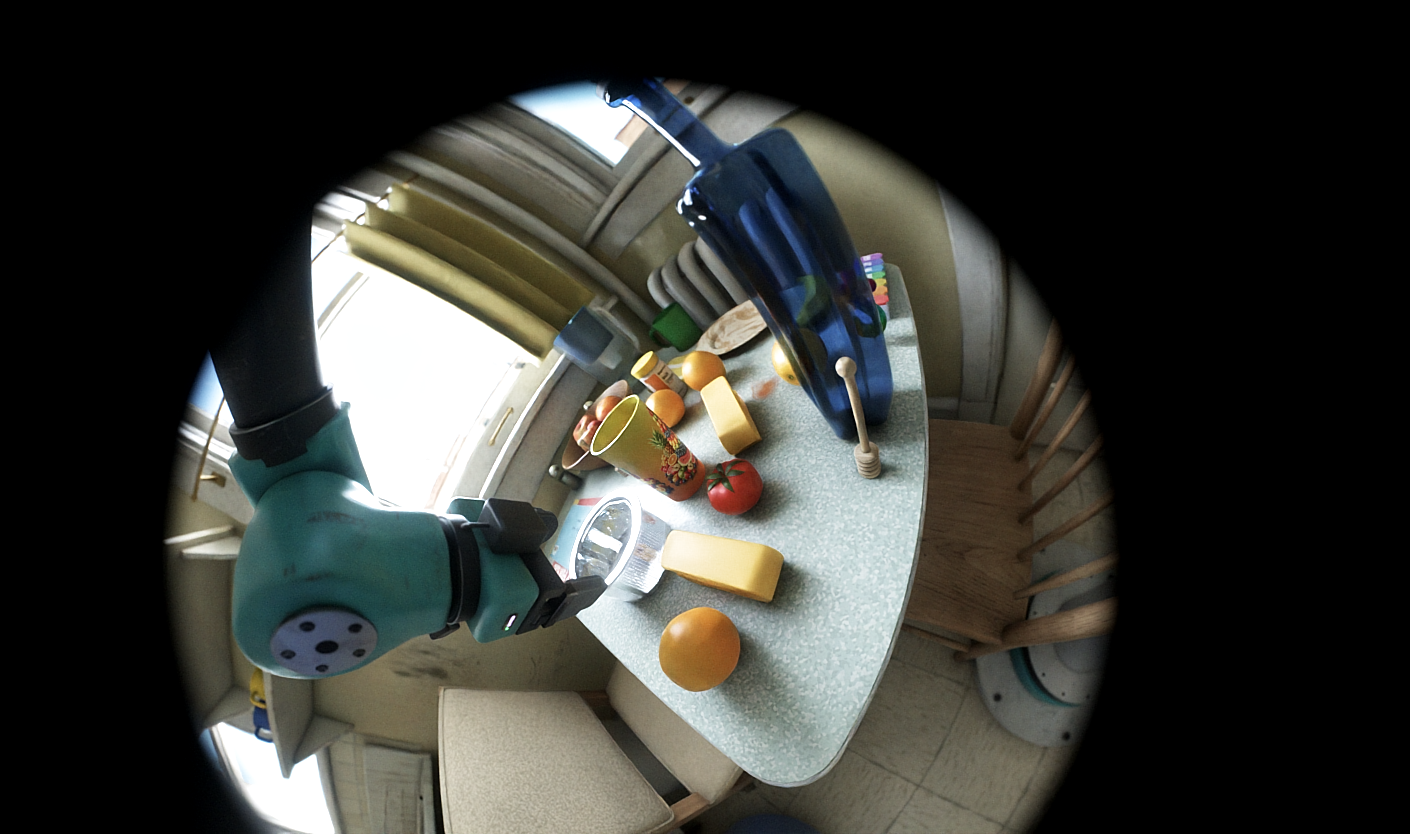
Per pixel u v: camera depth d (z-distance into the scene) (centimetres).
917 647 50.1
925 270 19.1
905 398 14.9
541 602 16.2
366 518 8.4
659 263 51.4
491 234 29.1
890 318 16.2
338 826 31.1
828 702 14.3
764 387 28.8
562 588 16.9
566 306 50.0
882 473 15.9
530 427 59.9
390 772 47.0
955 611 23.4
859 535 16.5
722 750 18.5
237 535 20.0
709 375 32.3
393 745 50.3
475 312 39.8
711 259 35.2
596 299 58.0
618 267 56.0
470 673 64.6
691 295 47.3
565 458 57.1
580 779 35.7
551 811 27.6
